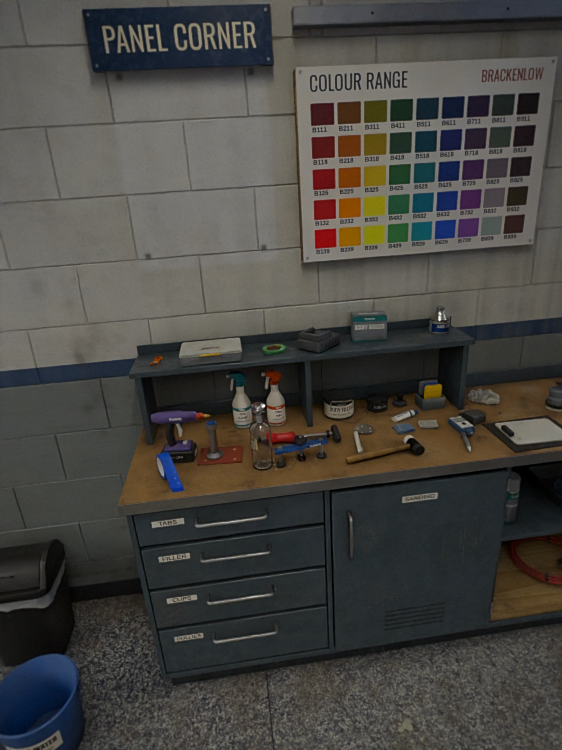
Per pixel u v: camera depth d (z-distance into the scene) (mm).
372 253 1763
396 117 1606
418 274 1858
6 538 2056
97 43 1432
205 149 1606
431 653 1875
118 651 1967
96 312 1757
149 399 1760
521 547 2142
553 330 2021
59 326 1761
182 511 1481
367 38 1548
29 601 1794
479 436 1659
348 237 1731
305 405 1794
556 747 1546
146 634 2034
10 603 1786
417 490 1542
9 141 1527
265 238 1736
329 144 1610
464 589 1732
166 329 1812
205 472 1552
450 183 1707
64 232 1645
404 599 1713
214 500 1451
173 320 1803
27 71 1467
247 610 1662
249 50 1486
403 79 1567
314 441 1572
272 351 1716
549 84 1628
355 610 1702
